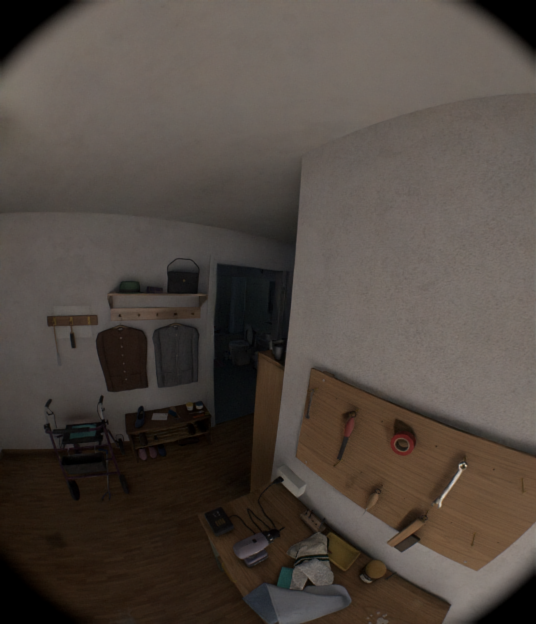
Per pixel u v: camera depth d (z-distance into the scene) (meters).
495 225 0.254
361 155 0.495
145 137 0.526
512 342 0.240
